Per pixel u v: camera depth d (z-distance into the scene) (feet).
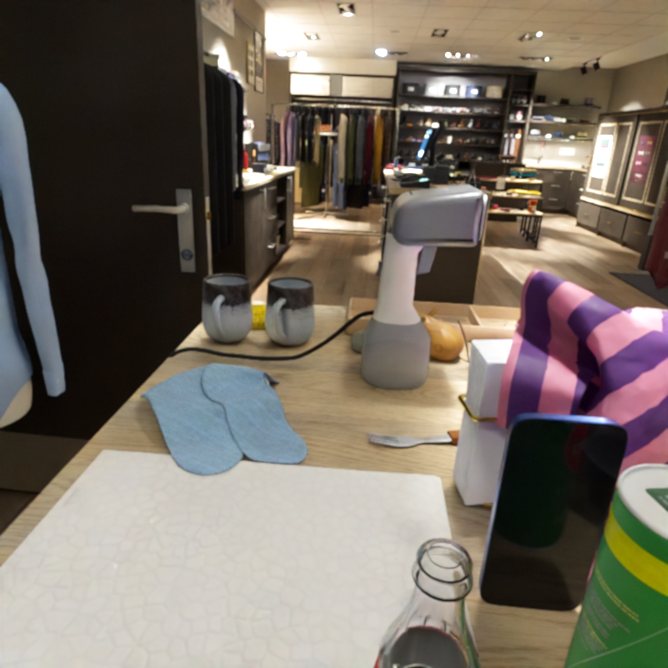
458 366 2.671
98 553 1.363
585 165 33.951
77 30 4.210
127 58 4.244
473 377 1.567
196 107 4.322
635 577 0.773
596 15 18.479
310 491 1.639
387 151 19.635
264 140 21.825
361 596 1.274
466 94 32.208
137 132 4.446
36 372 5.434
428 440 1.972
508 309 3.323
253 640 1.150
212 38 14.231
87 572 1.303
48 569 1.306
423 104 33.306
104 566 1.324
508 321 3.328
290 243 20.755
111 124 4.446
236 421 1.934
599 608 0.848
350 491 1.649
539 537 1.209
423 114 33.517
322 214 28.859
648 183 21.662
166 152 4.480
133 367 5.284
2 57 4.348
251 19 18.300
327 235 22.808
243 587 1.281
